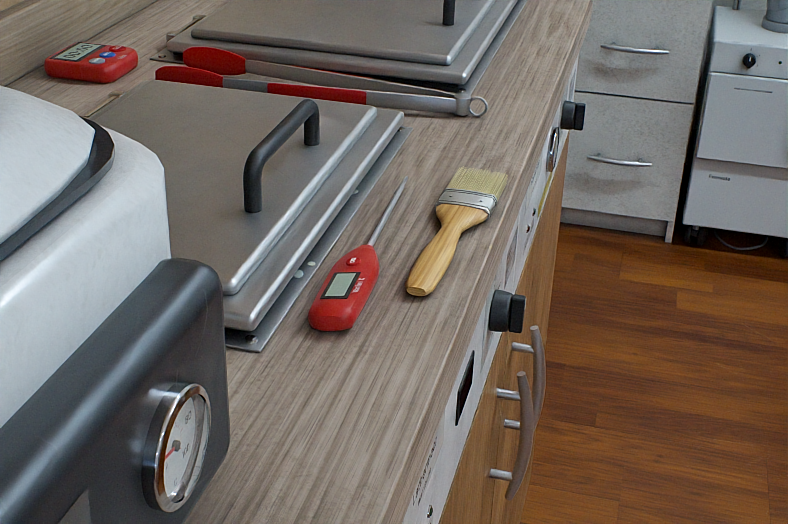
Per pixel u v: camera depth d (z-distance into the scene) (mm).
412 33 1065
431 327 638
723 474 1865
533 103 980
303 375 590
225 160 776
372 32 1064
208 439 439
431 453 668
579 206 2633
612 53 2441
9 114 403
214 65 1019
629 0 2378
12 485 320
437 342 623
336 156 793
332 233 737
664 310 2348
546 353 2184
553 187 1302
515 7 1258
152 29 1148
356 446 537
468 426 834
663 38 2396
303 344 618
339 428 550
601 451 1911
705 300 2391
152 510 408
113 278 404
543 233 1258
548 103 983
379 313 650
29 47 1005
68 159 405
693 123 2866
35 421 345
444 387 616
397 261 708
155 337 397
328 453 532
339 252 717
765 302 2390
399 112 897
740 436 1961
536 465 1872
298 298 663
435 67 1003
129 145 452
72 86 985
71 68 992
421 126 922
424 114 948
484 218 755
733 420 2003
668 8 2364
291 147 801
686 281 2464
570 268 2503
